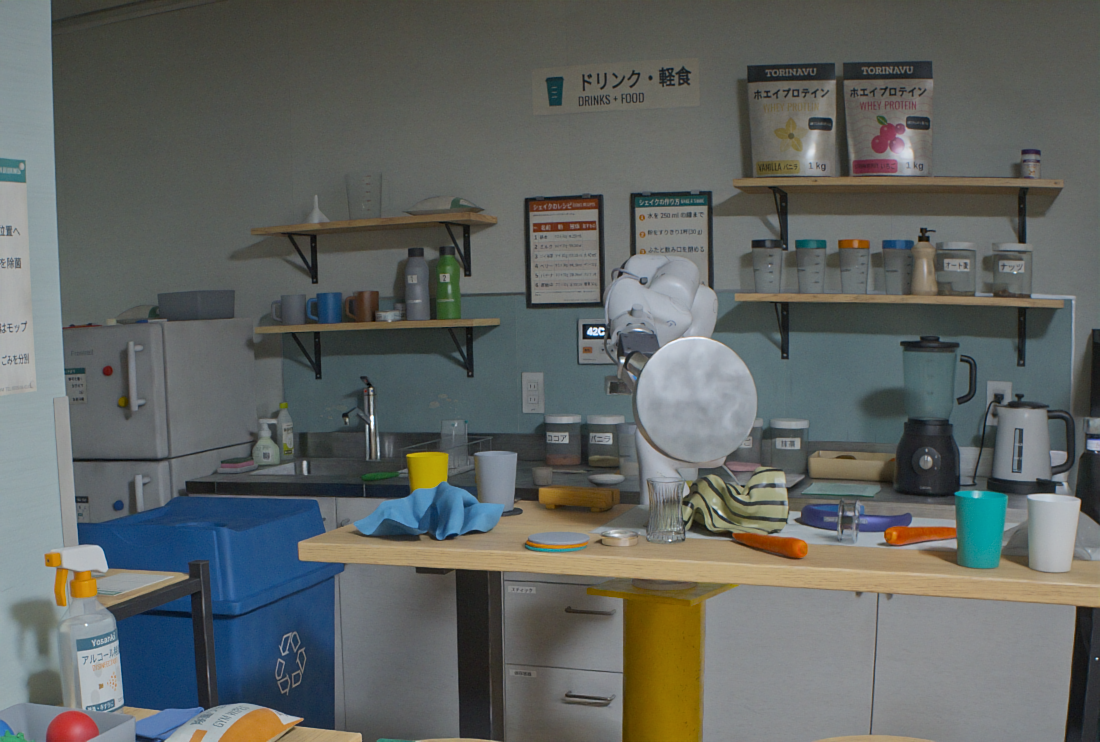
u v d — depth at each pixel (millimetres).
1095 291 3188
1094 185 3122
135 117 4223
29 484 1665
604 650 3369
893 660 3073
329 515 3599
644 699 2486
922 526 1871
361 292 3884
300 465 4124
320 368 4157
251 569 2899
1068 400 3284
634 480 3432
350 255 4031
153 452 3741
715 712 3285
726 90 3461
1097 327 3207
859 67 3203
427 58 3781
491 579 2164
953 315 3361
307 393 4199
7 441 1619
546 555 1870
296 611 3091
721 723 3285
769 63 3395
